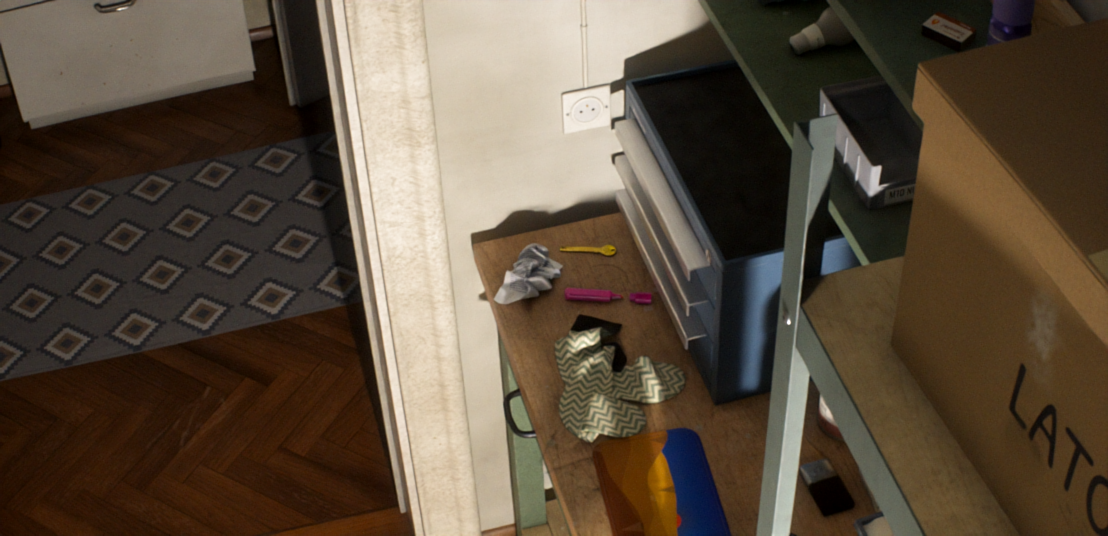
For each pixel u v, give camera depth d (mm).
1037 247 920
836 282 1239
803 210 1156
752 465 2332
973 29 1705
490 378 2997
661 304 2588
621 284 2626
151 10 4263
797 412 1362
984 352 1037
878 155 2002
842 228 1927
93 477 3481
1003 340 1006
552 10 2472
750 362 2376
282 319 3842
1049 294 933
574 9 2483
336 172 4240
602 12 2502
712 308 2316
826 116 1138
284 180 4223
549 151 2664
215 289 3919
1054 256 903
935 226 1063
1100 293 862
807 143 1117
